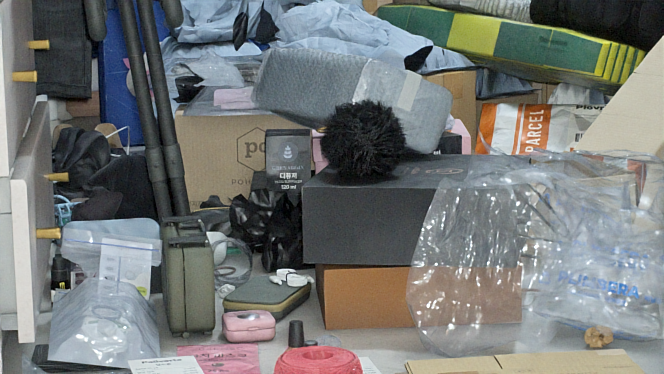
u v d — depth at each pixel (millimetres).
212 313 2059
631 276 2359
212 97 2898
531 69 2889
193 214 2570
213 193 2816
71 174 2893
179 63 2874
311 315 2169
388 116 2125
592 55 2693
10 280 1838
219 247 2450
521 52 2803
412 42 2771
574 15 2751
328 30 2774
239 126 2794
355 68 2280
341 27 2769
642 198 2407
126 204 2558
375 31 2747
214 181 2811
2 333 1852
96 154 2887
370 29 2764
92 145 2886
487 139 2814
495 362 1886
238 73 2990
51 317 2176
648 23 2741
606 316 2146
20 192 1791
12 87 1903
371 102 2153
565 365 1870
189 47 3190
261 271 2418
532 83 3625
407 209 2068
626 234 2460
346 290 2093
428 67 2864
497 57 2857
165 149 2226
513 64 2889
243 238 2518
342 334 2077
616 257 2465
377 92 2257
